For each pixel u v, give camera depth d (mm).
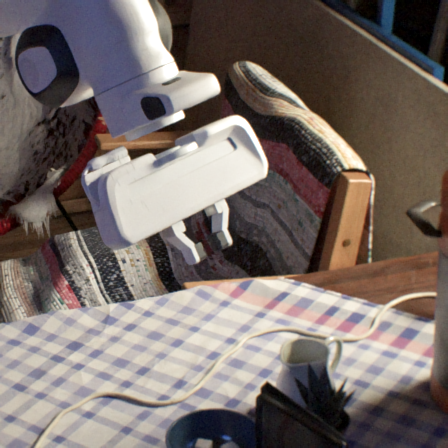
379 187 2262
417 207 1370
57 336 1562
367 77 2315
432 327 1513
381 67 2258
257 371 1453
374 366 1444
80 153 2647
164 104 1128
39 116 2964
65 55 1201
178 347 1515
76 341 1546
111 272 2136
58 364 1501
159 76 1169
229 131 1226
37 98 1257
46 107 2959
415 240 2126
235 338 1524
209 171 1210
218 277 2137
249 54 2941
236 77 2227
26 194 2810
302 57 2623
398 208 2188
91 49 1173
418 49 2976
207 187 1205
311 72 2575
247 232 2104
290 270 1936
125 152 1182
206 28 3263
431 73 2111
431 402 1370
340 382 1419
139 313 1598
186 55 3436
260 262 2057
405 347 1476
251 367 1462
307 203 1894
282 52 2734
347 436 1325
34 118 2971
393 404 1372
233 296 1617
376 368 1440
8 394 1449
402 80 2177
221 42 3143
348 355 1470
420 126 2112
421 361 1446
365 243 1911
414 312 1550
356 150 2359
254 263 2072
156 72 1168
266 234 2050
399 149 2186
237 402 1398
